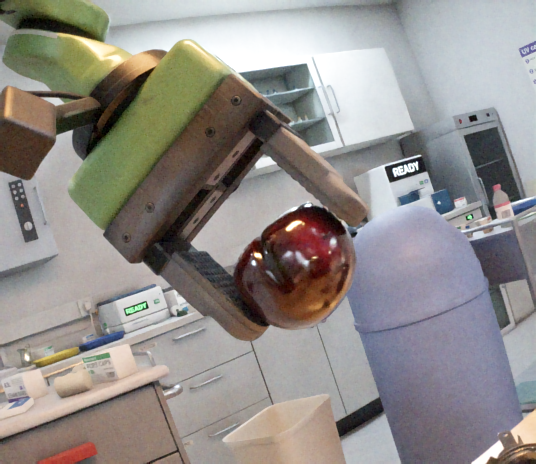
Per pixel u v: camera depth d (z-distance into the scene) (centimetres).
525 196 478.2
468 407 197.0
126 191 30.3
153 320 324.4
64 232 342.6
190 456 292.1
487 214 445.2
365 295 206.9
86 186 30.8
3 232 298.1
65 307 329.9
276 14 453.5
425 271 197.9
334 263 28.6
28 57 32.0
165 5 378.8
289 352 332.5
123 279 355.9
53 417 128.0
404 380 203.0
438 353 197.6
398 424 209.8
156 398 141.7
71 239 344.0
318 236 28.7
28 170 23.8
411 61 521.8
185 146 29.6
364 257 207.9
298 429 216.8
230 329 29.7
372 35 502.9
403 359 201.9
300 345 336.9
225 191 33.5
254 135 31.0
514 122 469.0
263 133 29.2
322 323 347.0
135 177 30.2
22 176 23.9
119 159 30.4
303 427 220.2
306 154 28.8
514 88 460.7
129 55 32.8
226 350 313.7
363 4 503.5
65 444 129.8
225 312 29.6
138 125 30.1
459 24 482.6
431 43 509.2
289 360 331.5
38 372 155.0
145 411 139.9
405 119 453.6
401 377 203.6
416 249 199.9
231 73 29.1
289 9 461.2
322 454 225.7
